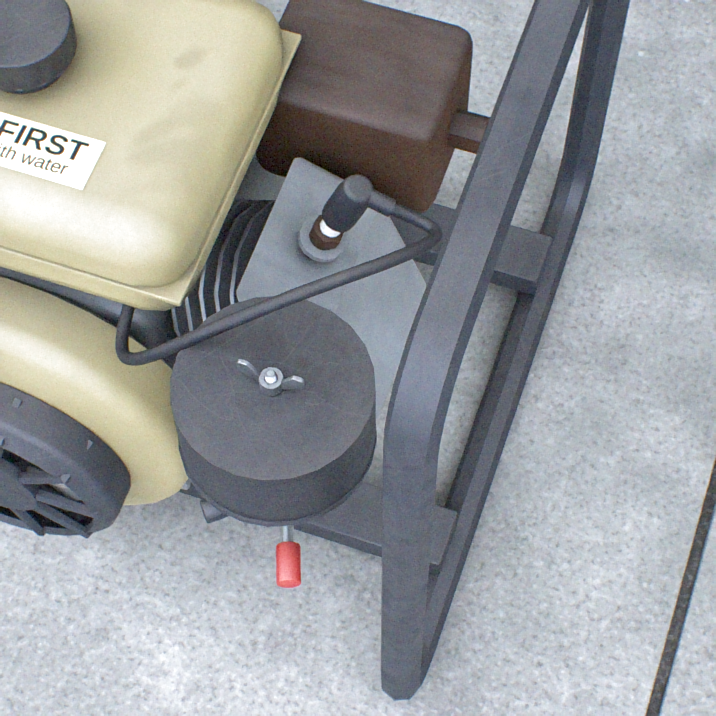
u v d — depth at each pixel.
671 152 1.260
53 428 0.917
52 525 1.024
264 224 0.942
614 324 1.193
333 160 0.944
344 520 1.080
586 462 1.145
